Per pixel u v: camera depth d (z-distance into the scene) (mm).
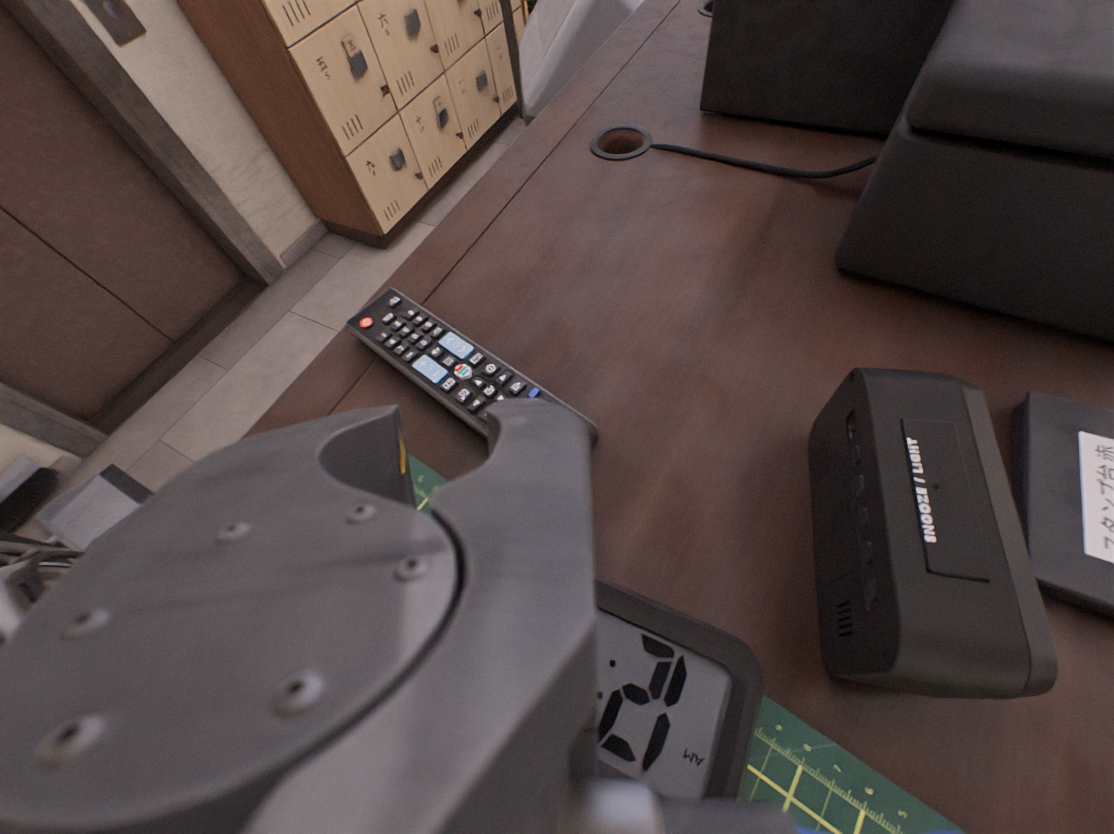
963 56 227
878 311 320
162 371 1649
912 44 354
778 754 204
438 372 310
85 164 1343
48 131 1258
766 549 251
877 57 369
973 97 229
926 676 160
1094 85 208
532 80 998
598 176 437
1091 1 238
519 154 472
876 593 180
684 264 366
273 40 1239
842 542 213
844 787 196
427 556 55
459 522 62
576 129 483
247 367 1614
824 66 389
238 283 1838
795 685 218
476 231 418
